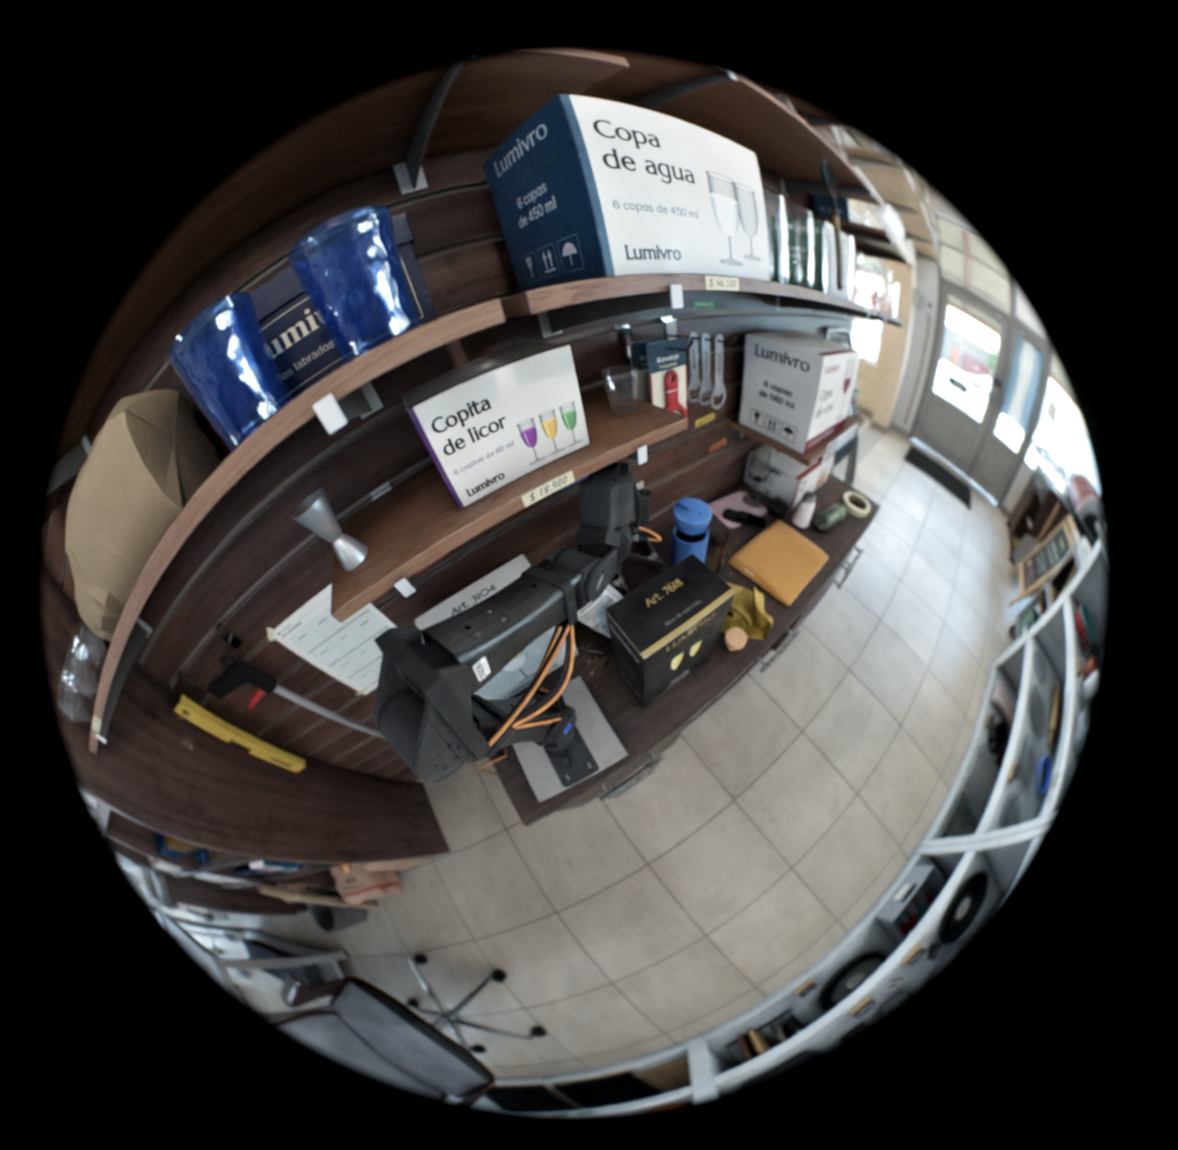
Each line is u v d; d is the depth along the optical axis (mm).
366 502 410
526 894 809
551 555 376
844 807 727
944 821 403
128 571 86
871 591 1235
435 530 316
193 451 146
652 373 409
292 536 358
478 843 963
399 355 144
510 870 880
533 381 275
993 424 854
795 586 655
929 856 348
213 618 315
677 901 707
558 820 992
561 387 294
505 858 914
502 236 254
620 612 433
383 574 292
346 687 591
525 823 480
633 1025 329
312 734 607
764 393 572
